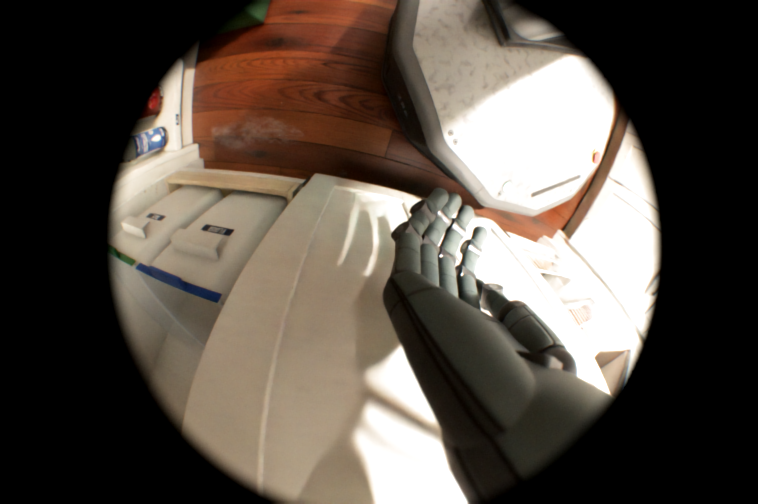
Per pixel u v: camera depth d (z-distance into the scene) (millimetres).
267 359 92
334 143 427
